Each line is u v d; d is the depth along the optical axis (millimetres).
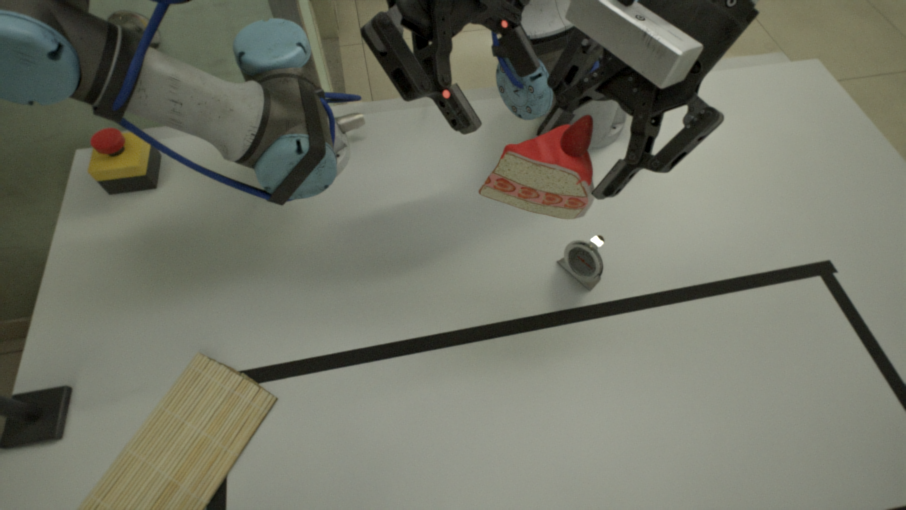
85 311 629
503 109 821
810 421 569
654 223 708
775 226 707
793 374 597
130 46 423
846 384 592
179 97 458
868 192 741
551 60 588
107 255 671
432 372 593
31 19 366
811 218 715
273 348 606
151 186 722
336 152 740
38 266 1192
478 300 643
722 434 561
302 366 595
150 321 623
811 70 880
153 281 651
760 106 832
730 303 644
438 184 739
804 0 2335
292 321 625
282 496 524
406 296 644
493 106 825
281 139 519
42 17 375
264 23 603
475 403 575
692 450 552
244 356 601
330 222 702
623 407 575
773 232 702
